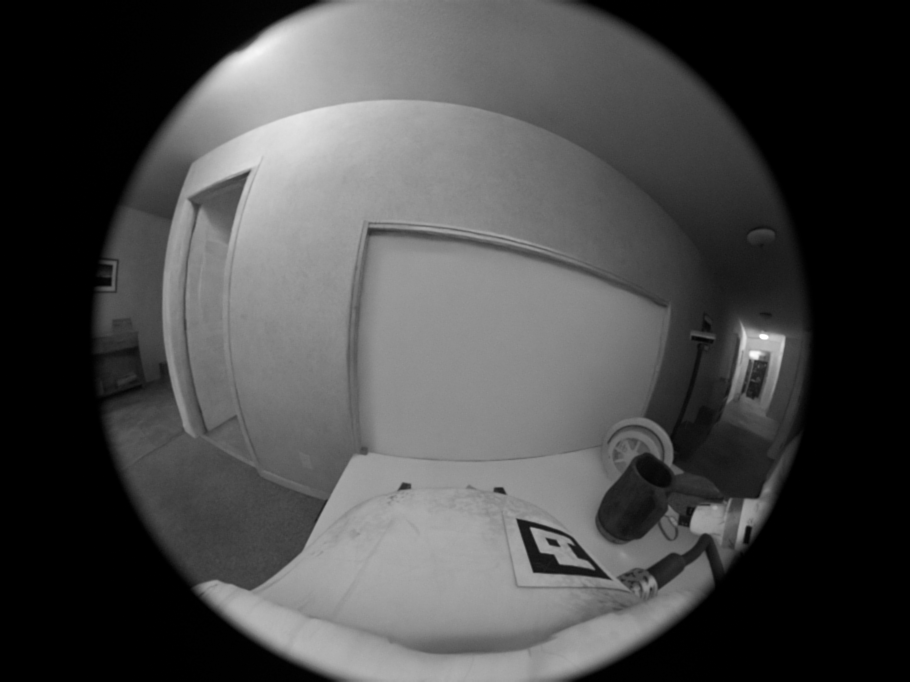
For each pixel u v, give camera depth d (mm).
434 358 415
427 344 409
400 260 377
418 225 353
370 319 390
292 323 641
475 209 658
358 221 615
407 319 397
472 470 429
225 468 592
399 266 379
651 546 121
